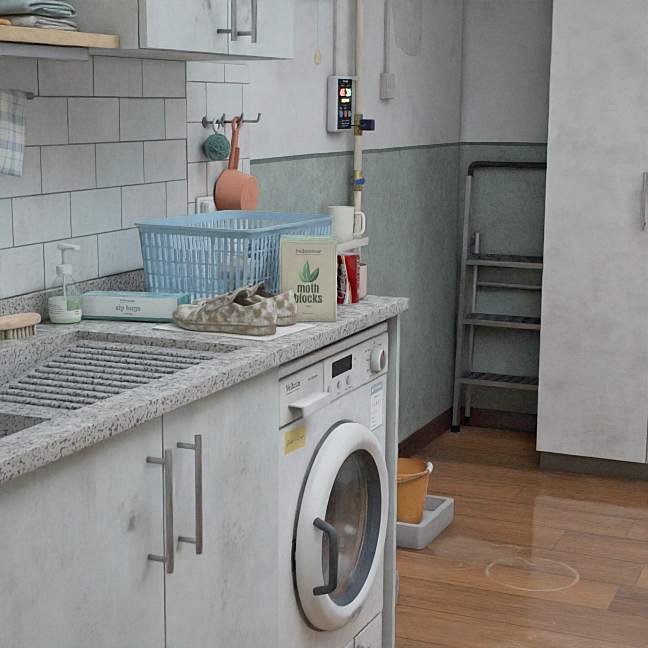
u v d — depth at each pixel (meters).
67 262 2.739
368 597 3.014
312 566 2.586
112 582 1.928
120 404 1.928
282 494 2.520
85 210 2.787
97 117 2.803
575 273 4.556
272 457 2.417
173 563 2.006
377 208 4.432
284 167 3.721
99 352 2.453
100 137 2.819
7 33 2.136
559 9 4.436
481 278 5.289
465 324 5.348
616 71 4.391
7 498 1.674
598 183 4.474
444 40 4.954
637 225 4.442
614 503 4.374
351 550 2.933
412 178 4.738
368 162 4.323
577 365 4.605
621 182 4.441
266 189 3.623
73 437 1.768
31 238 2.617
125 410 1.891
